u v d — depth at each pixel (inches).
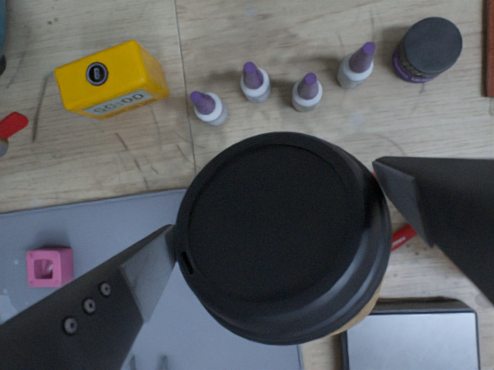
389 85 11.80
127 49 10.45
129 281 3.35
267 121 12.30
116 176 13.01
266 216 4.01
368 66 10.10
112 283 3.16
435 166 2.86
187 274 3.92
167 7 12.60
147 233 12.85
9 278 13.56
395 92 11.78
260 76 10.26
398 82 11.76
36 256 12.54
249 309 3.51
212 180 4.50
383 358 11.20
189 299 12.74
